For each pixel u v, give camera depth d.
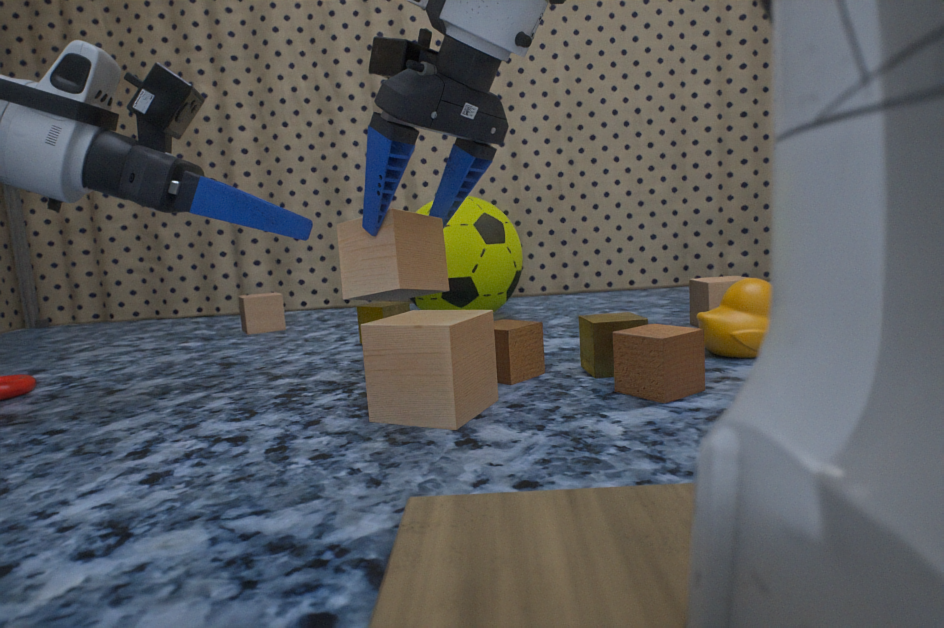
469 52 0.487
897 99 0.088
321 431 0.431
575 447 0.366
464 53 0.488
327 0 1.189
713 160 1.206
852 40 0.094
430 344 0.412
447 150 1.227
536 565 0.222
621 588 0.204
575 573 0.215
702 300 0.731
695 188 1.225
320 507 0.306
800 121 0.109
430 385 0.417
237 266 1.264
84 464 0.394
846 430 0.094
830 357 0.101
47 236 1.268
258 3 1.191
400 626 0.192
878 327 0.092
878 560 0.083
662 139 1.204
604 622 0.187
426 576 0.219
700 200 1.226
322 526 0.285
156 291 1.281
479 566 0.223
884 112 0.090
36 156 0.457
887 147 0.090
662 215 1.222
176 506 0.319
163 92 0.482
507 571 0.219
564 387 0.507
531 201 1.220
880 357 0.091
